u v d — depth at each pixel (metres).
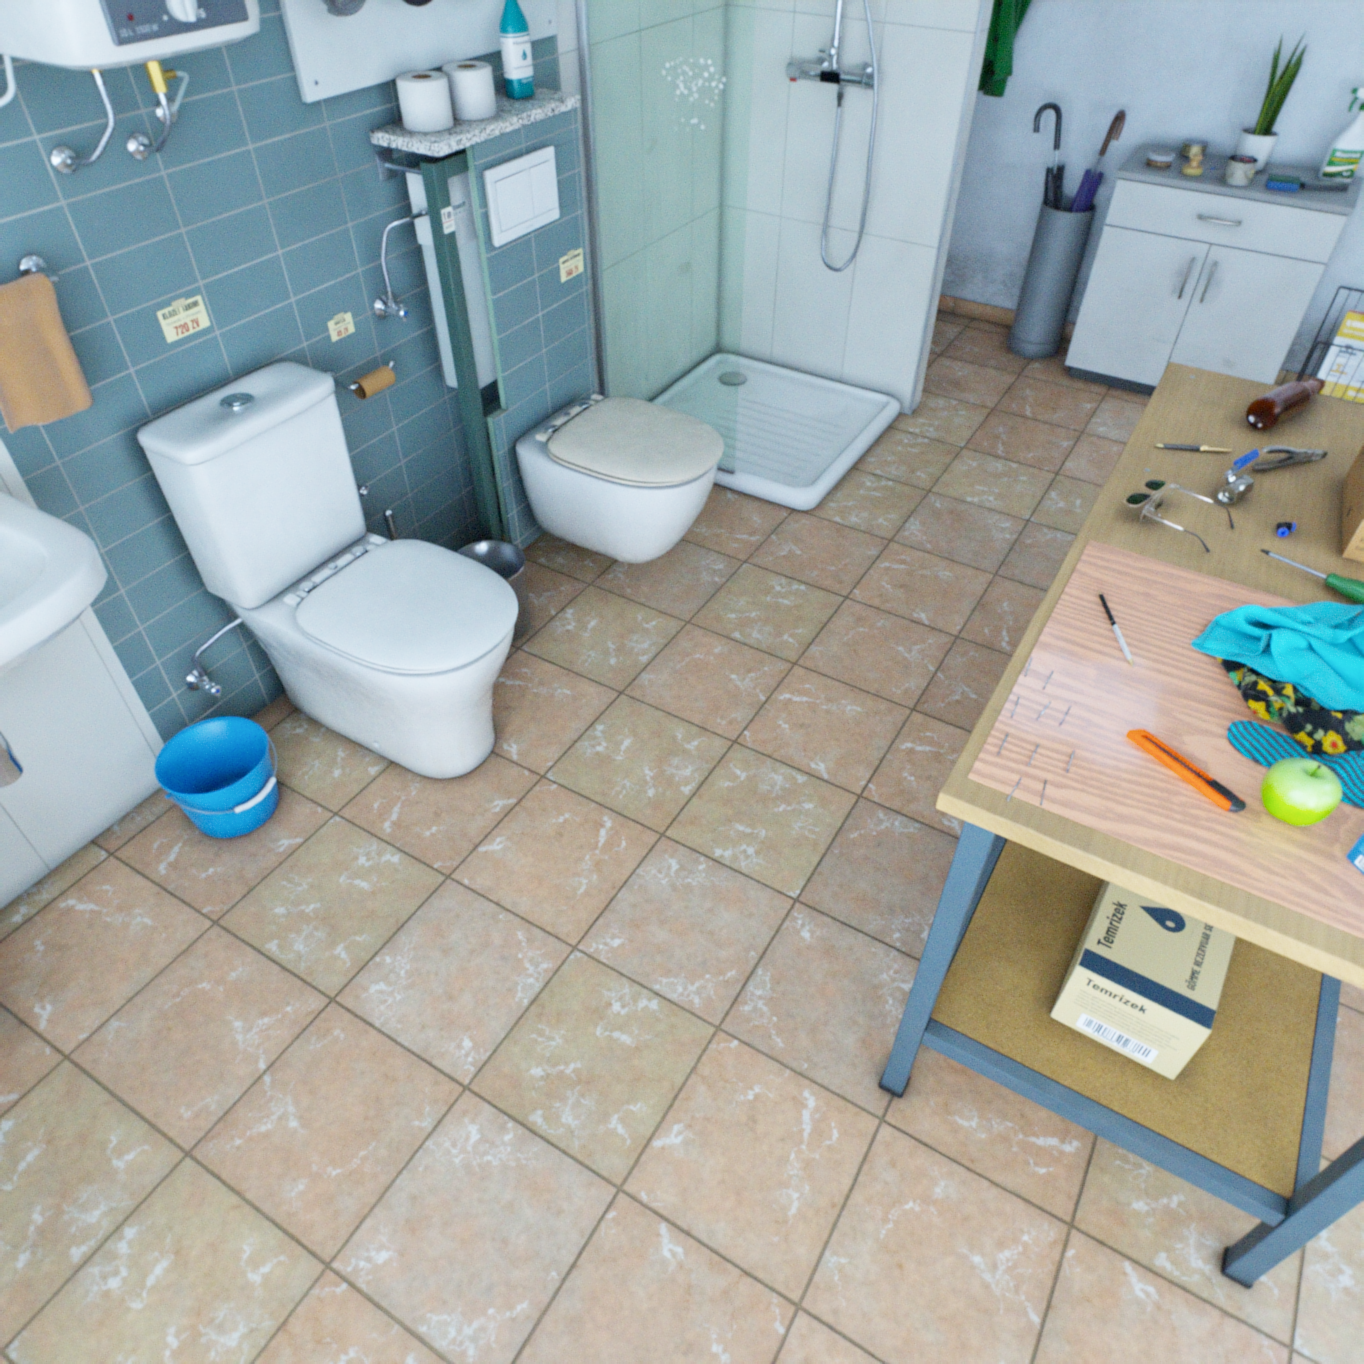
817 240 3.406
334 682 2.179
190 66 1.749
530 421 2.681
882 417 3.477
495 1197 1.627
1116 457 3.409
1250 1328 1.500
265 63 1.866
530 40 2.408
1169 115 3.487
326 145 2.043
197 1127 1.706
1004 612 2.774
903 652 2.644
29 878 2.058
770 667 2.595
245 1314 1.501
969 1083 1.776
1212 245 3.309
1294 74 3.155
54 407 1.664
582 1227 1.595
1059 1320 1.505
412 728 2.163
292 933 1.991
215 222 1.894
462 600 2.062
